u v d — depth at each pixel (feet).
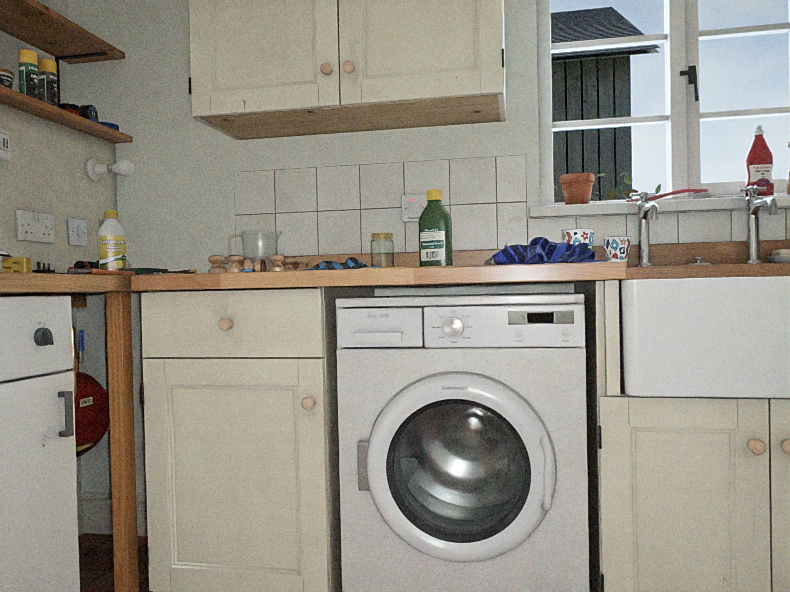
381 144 7.150
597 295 4.866
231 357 5.440
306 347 5.240
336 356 5.600
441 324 5.142
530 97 6.834
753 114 6.933
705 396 4.609
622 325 4.781
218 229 7.539
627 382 4.744
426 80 5.987
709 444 4.700
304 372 5.247
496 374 5.080
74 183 7.031
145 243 7.721
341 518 5.346
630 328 4.700
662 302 4.636
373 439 5.139
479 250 6.915
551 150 7.252
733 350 4.558
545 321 4.984
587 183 6.795
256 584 5.365
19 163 6.257
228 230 7.515
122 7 7.716
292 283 5.179
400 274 5.010
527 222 6.850
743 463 4.632
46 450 4.604
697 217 6.521
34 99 6.148
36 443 4.510
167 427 5.493
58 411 4.731
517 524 4.926
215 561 5.462
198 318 5.415
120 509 5.543
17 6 6.263
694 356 4.608
